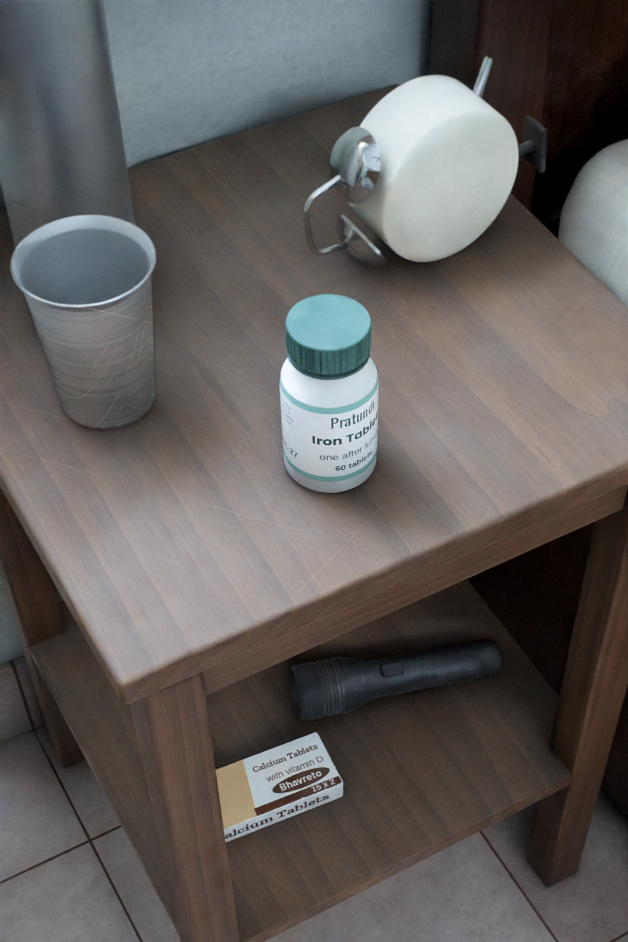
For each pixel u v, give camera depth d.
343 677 1.084
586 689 1.003
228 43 0.927
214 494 0.758
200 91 0.942
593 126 1.080
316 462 0.739
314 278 0.867
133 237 0.745
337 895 1.021
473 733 1.105
